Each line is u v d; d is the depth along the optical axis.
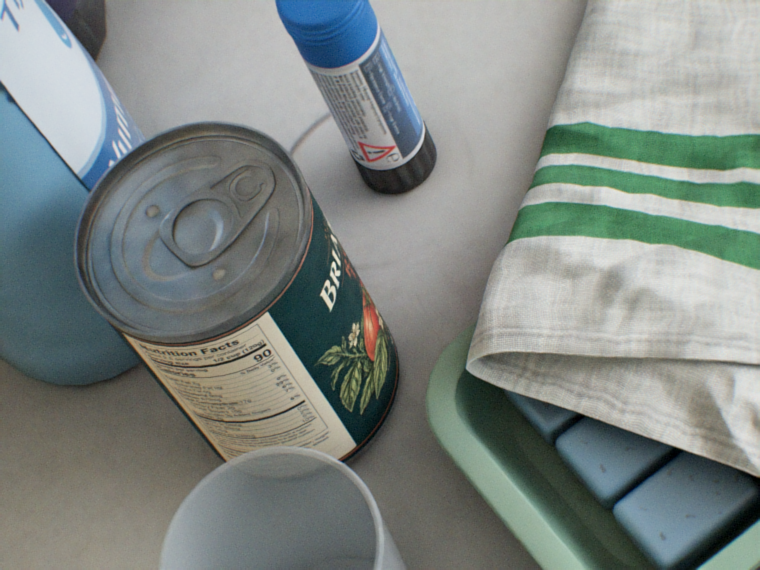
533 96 0.660
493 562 0.587
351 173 0.665
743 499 0.557
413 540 0.597
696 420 0.562
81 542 0.626
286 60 0.695
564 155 0.630
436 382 0.594
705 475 0.563
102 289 0.548
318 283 0.549
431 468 0.606
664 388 0.570
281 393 0.565
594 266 0.590
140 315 0.541
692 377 0.568
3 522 0.637
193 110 0.696
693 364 0.570
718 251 0.598
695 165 0.628
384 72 0.608
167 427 0.638
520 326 0.582
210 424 0.584
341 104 0.613
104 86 0.605
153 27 0.718
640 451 0.572
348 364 0.579
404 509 0.602
